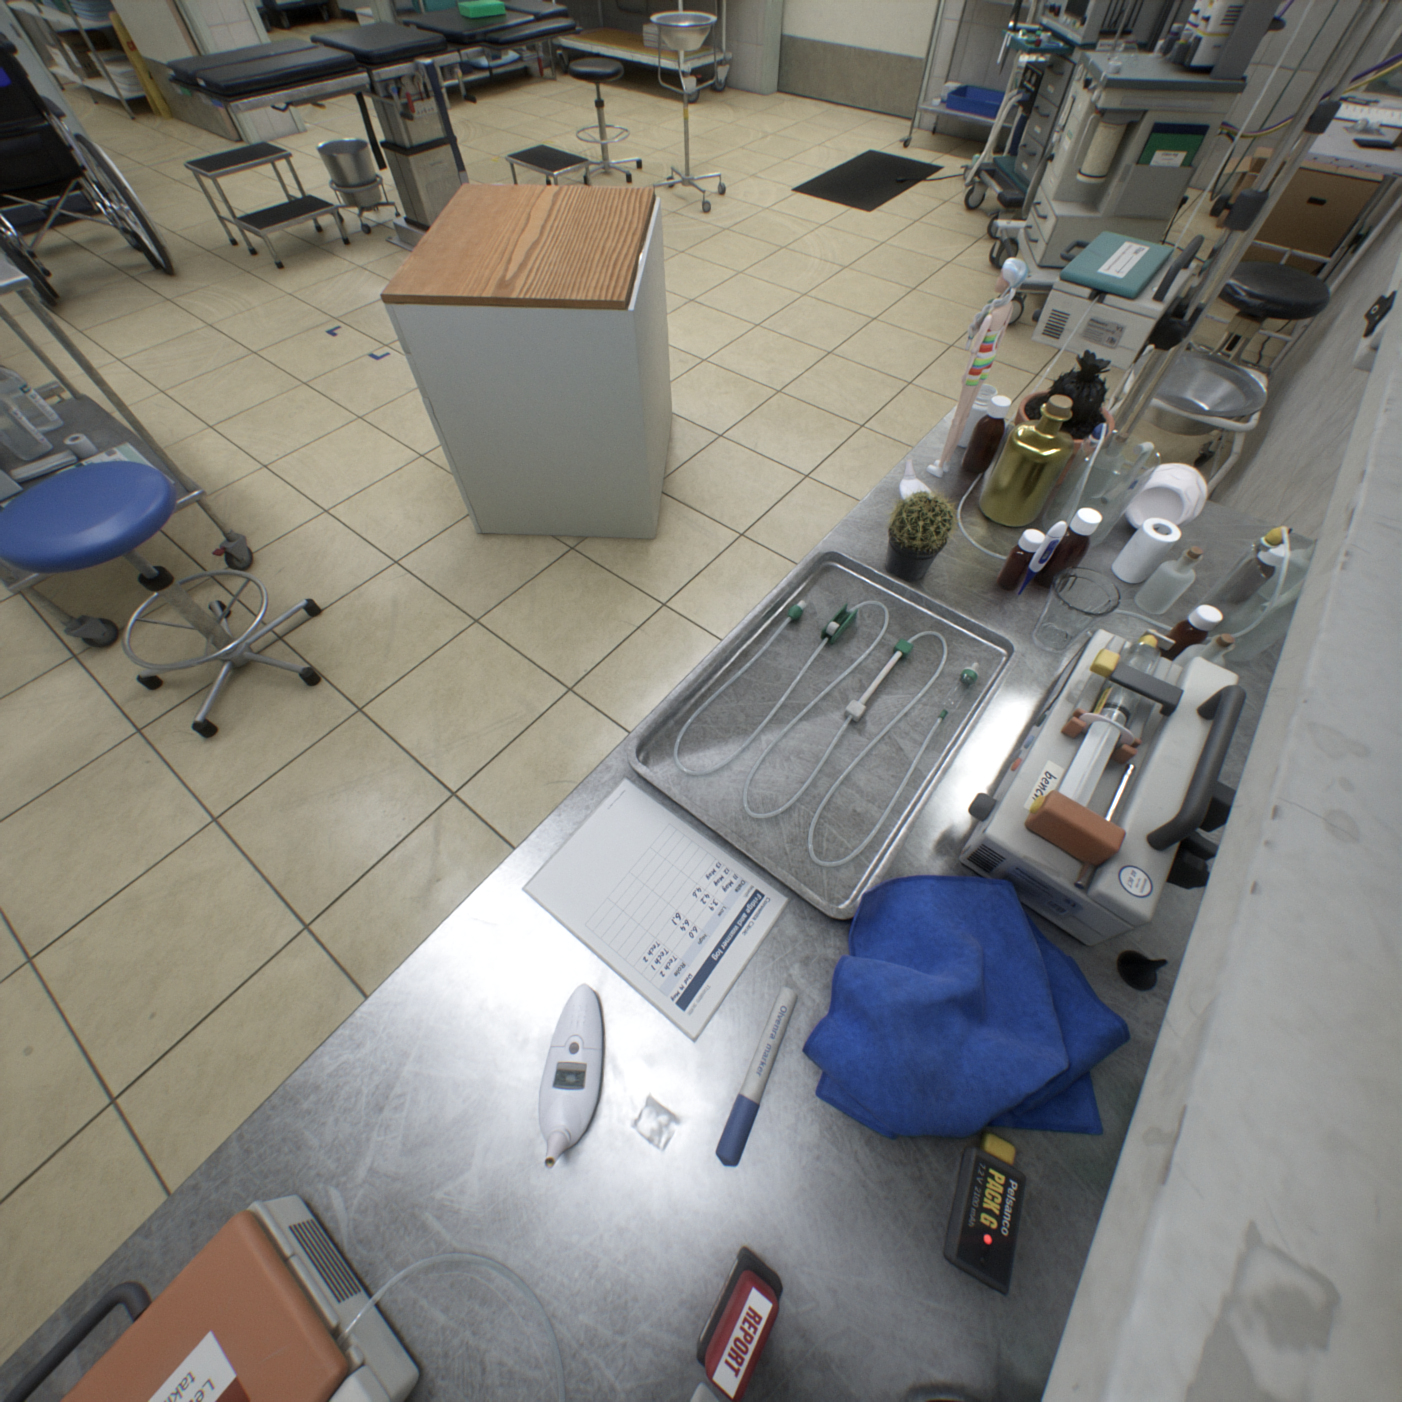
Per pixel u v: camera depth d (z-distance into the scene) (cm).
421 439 248.4
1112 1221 11.2
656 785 62.2
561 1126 45.8
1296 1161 10.8
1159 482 80.5
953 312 311.9
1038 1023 50.4
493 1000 53.0
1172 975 54.4
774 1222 44.8
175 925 141.3
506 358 164.4
